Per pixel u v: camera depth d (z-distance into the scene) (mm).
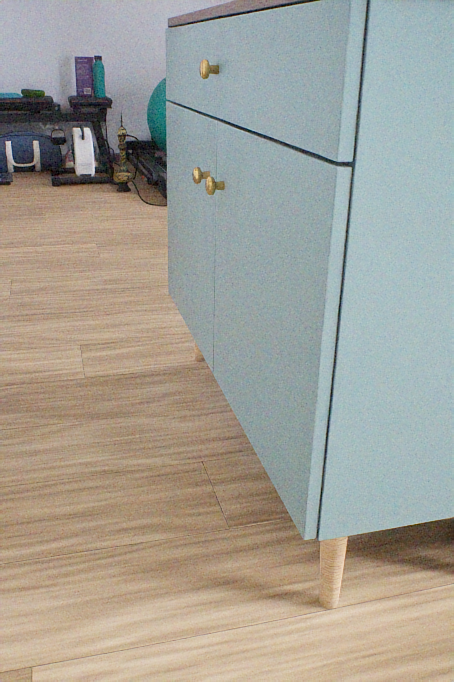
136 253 2431
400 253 646
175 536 1010
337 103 580
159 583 918
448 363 716
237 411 1017
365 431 724
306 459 735
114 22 4136
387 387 707
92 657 800
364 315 663
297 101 671
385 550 991
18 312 1858
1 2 3927
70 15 4055
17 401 1387
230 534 1018
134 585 914
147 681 771
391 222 629
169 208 1449
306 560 968
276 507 1081
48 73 4154
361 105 576
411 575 943
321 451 721
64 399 1400
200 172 1050
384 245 637
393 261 647
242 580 928
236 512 1067
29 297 1975
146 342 1686
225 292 1027
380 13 548
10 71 4091
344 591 912
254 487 1131
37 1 3976
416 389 719
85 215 2980
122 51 4217
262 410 886
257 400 905
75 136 3622
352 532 780
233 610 876
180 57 1207
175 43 1241
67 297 1981
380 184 611
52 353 1612
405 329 683
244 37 824
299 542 1004
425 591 914
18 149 3958
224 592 906
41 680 767
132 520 1042
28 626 841
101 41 4161
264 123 778
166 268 2270
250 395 937
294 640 832
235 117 893
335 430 712
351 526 776
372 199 615
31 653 803
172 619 859
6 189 3510
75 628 841
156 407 1379
